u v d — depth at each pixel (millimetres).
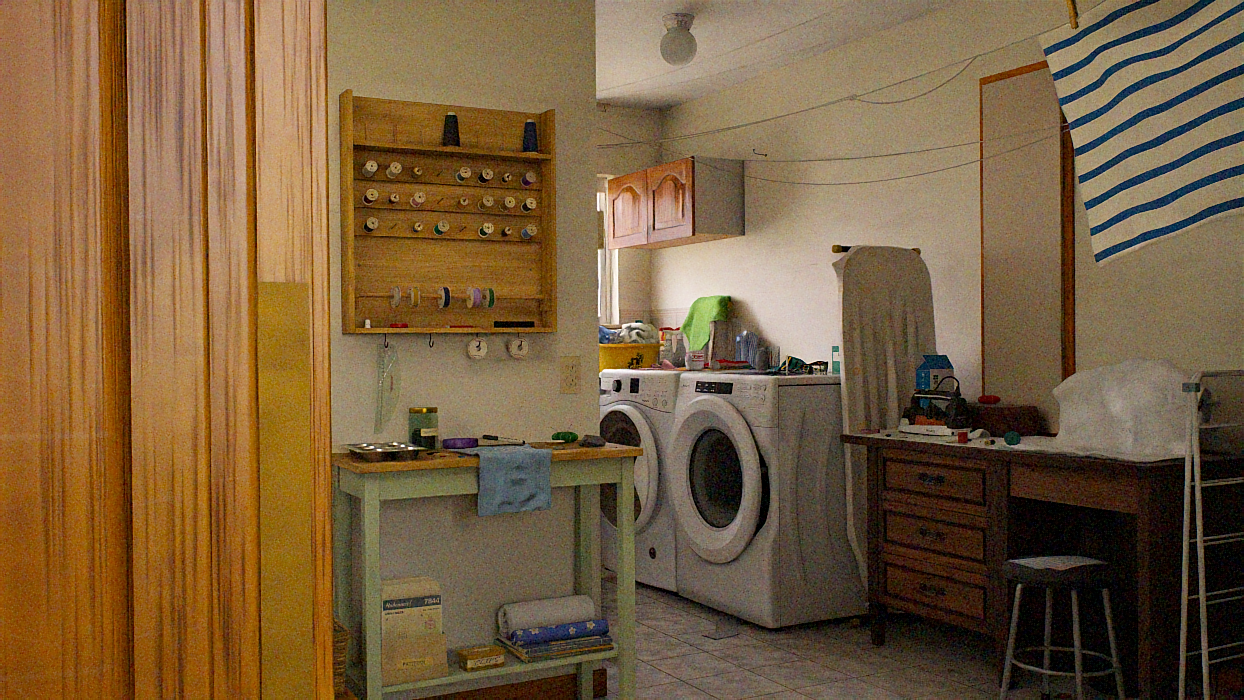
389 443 3117
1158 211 1910
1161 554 3109
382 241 3182
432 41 3258
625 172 6456
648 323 6692
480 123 3320
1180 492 3147
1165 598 3117
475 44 3320
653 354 6112
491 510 2962
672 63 4666
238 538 154
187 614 121
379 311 3178
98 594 104
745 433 4274
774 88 5599
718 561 4442
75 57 103
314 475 237
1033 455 3393
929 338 4524
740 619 4470
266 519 231
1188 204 1848
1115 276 3879
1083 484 3276
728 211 5790
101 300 104
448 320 3274
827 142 5240
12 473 100
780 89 5556
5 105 100
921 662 3851
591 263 3501
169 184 120
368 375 3170
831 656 3933
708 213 5733
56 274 102
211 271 152
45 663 102
